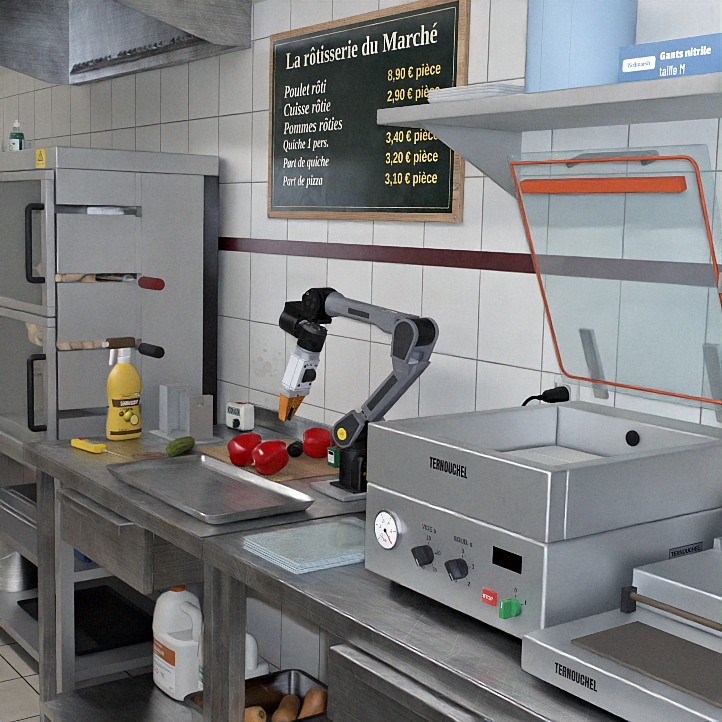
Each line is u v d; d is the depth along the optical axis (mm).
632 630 1480
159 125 3680
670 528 1666
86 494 2560
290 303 2535
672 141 2000
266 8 3097
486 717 1462
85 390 3141
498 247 2385
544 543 1519
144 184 3173
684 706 1263
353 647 1707
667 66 1718
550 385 2269
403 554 1775
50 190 3016
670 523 1664
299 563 1897
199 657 2895
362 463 2421
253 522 2210
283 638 3206
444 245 2530
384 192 2672
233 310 3341
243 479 2534
